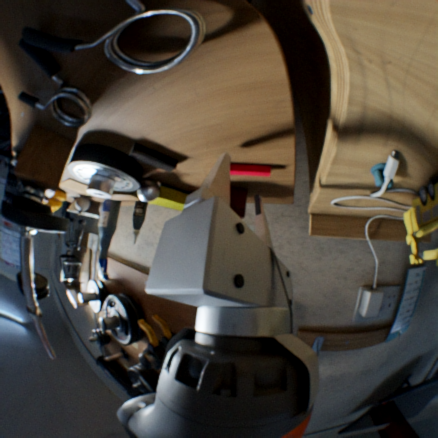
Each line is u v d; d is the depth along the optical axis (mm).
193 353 59
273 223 364
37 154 84
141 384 342
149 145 160
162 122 121
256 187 253
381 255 231
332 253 292
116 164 168
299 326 292
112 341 559
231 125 120
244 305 69
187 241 68
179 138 146
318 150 174
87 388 412
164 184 288
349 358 202
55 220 126
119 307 437
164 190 287
